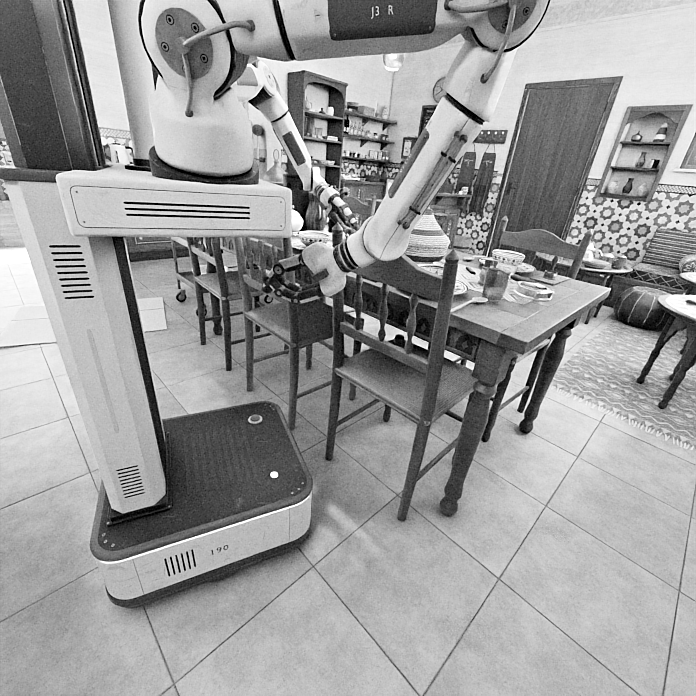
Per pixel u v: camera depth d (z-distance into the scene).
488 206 5.017
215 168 0.535
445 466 1.481
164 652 0.852
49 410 1.573
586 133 4.029
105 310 0.650
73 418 1.541
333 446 1.427
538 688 0.854
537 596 1.044
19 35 0.474
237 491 0.968
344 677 0.840
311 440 1.549
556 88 4.117
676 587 1.106
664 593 1.085
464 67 0.482
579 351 2.651
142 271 3.447
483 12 0.428
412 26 0.439
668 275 3.368
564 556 1.166
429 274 0.852
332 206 1.373
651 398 2.119
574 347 2.716
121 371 0.710
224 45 0.442
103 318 0.654
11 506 1.152
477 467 1.492
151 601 0.907
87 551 1.047
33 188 0.536
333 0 0.421
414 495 1.333
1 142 6.094
